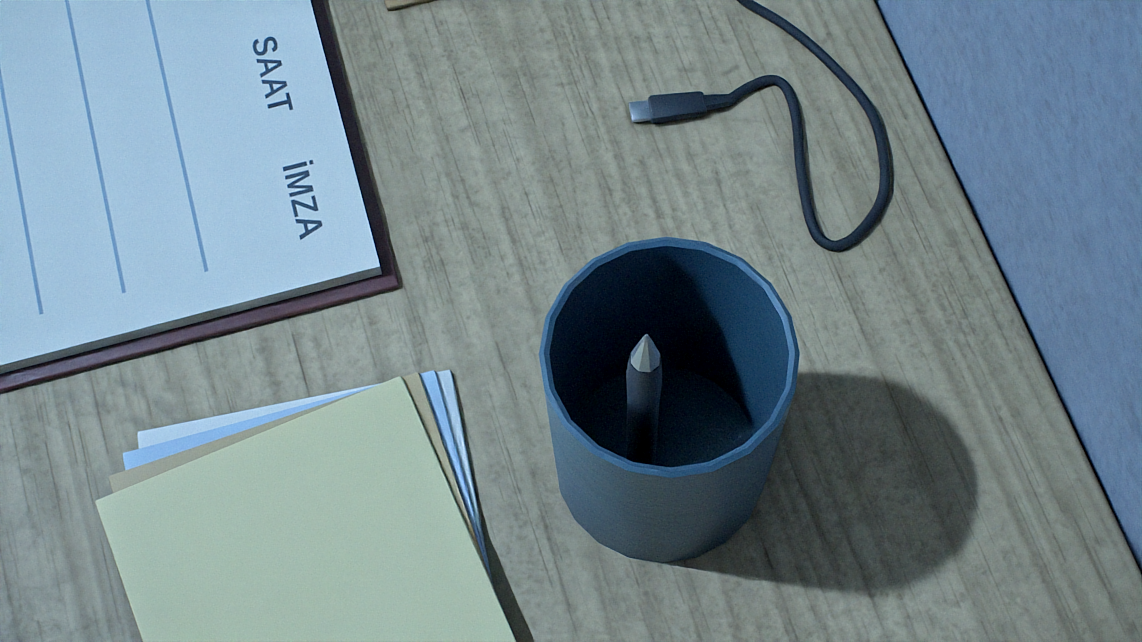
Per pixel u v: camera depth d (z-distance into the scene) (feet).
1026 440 1.942
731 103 2.110
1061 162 1.789
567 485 1.825
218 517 1.881
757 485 1.787
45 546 1.913
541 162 2.096
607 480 1.670
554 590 1.883
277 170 2.057
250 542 1.869
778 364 1.721
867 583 1.880
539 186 2.082
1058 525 1.902
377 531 1.871
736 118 2.115
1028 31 1.773
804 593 1.877
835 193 2.071
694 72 2.142
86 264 2.012
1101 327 1.813
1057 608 1.865
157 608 1.841
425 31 2.174
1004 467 1.930
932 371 1.977
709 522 1.780
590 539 1.905
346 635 1.826
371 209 2.063
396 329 2.011
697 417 1.946
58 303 1.994
